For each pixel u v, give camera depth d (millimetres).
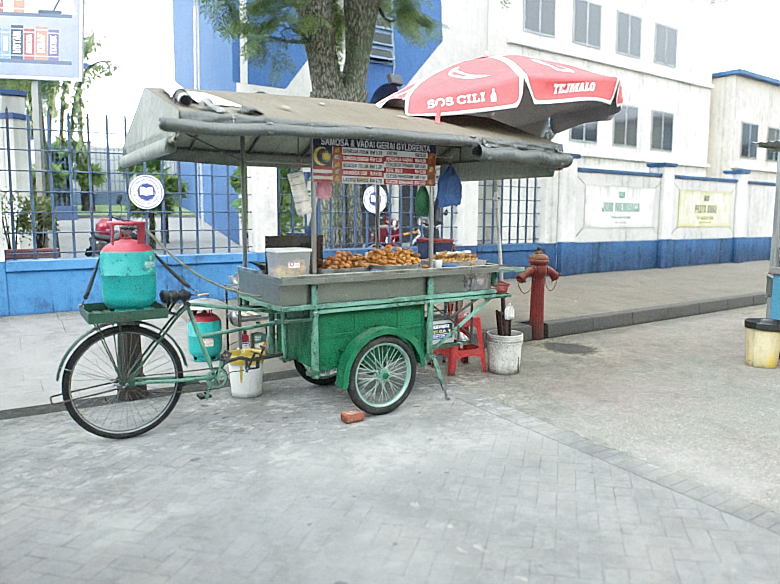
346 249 8900
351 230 10953
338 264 4172
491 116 5340
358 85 10858
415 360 4473
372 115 4091
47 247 7715
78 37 7337
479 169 5352
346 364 4135
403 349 4410
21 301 6696
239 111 3282
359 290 4290
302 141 4944
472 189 10015
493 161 4150
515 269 5016
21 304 6699
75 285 6983
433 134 3878
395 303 4414
